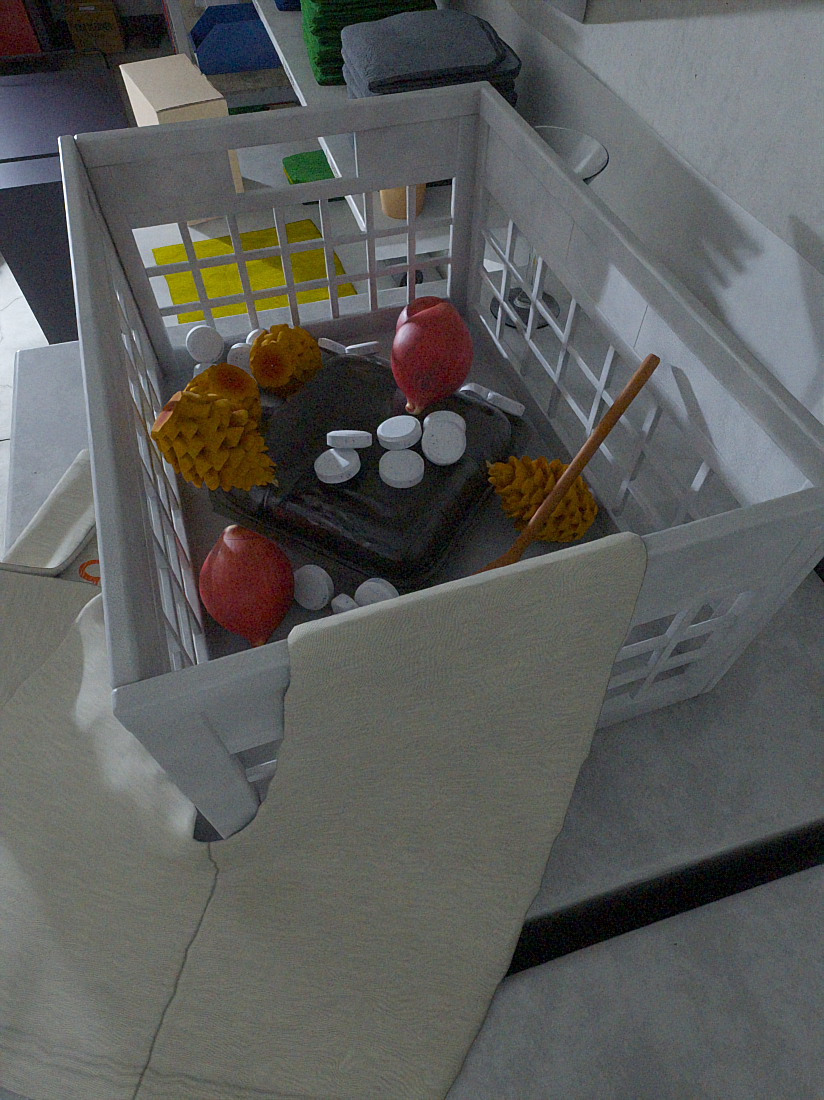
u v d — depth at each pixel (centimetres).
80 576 57.9
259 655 27.5
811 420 35.7
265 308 153.7
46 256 217.8
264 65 213.0
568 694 34.7
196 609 52.0
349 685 29.3
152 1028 39.8
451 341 55.7
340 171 98.6
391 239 88.2
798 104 58.4
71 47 466.2
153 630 33.9
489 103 59.2
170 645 39.5
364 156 61.7
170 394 70.3
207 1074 38.7
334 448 55.2
